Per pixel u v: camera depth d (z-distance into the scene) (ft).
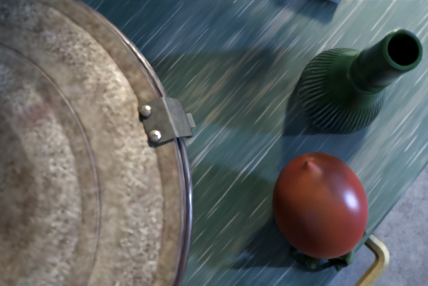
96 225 0.491
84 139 0.500
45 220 0.477
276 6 0.970
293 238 0.766
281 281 0.918
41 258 0.474
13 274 0.469
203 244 0.931
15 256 0.472
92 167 0.496
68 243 0.484
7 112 0.490
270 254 0.924
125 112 0.512
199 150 0.948
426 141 0.932
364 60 0.665
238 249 0.927
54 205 0.482
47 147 0.490
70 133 0.500
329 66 0.814
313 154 0.777
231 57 0.964
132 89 0.520
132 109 0.515
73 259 0.486
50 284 0.479
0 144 0.485
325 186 0.716
